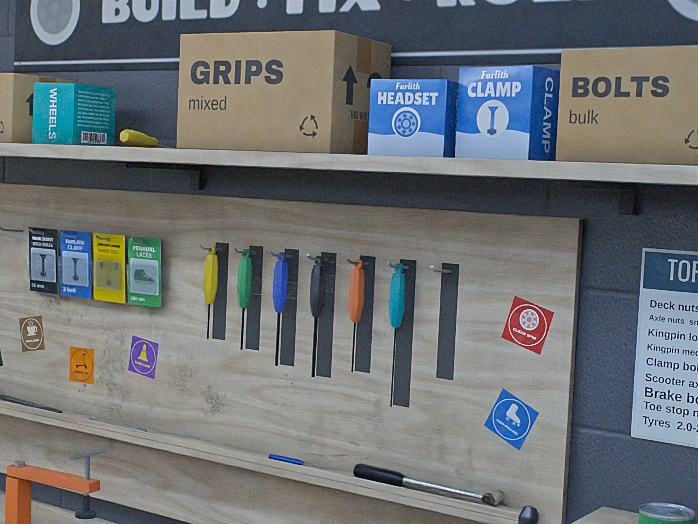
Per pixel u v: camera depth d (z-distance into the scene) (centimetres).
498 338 197.3
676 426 182.6
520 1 195.6
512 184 197.9
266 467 216.4
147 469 243.6
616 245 188.0
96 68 251.4
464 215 200.2
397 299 203.4
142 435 233.8
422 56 206.4
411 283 206.5
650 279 184.2
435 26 204.8
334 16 216.6
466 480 201.6
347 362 214.7
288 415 222.6
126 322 245.7
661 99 160.1
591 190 190.1
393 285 203.5
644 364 185.2
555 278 191.2
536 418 193.9
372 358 211.6
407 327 207.2
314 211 217.8
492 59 198.8
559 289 190.9
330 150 191.8
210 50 202.8
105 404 249.9
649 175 157.8
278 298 217.8
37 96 230.4
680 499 183.4
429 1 205.3
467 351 200.7
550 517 193.0
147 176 244.6
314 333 214.3
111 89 236.7
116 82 248.8
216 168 234.1
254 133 198.8
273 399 224.5
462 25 201.8
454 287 201.7
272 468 215.6
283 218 221.9
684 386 181.7
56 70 258.4
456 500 194.2
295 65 194.2
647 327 184.7
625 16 185.6
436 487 200.2
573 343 190.5
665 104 159.8
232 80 200.6
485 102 178.1
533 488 194.6
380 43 203.5
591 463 191.5
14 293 265.0
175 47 238.7
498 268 196.9
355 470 208.7
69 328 255.4
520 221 194.4
